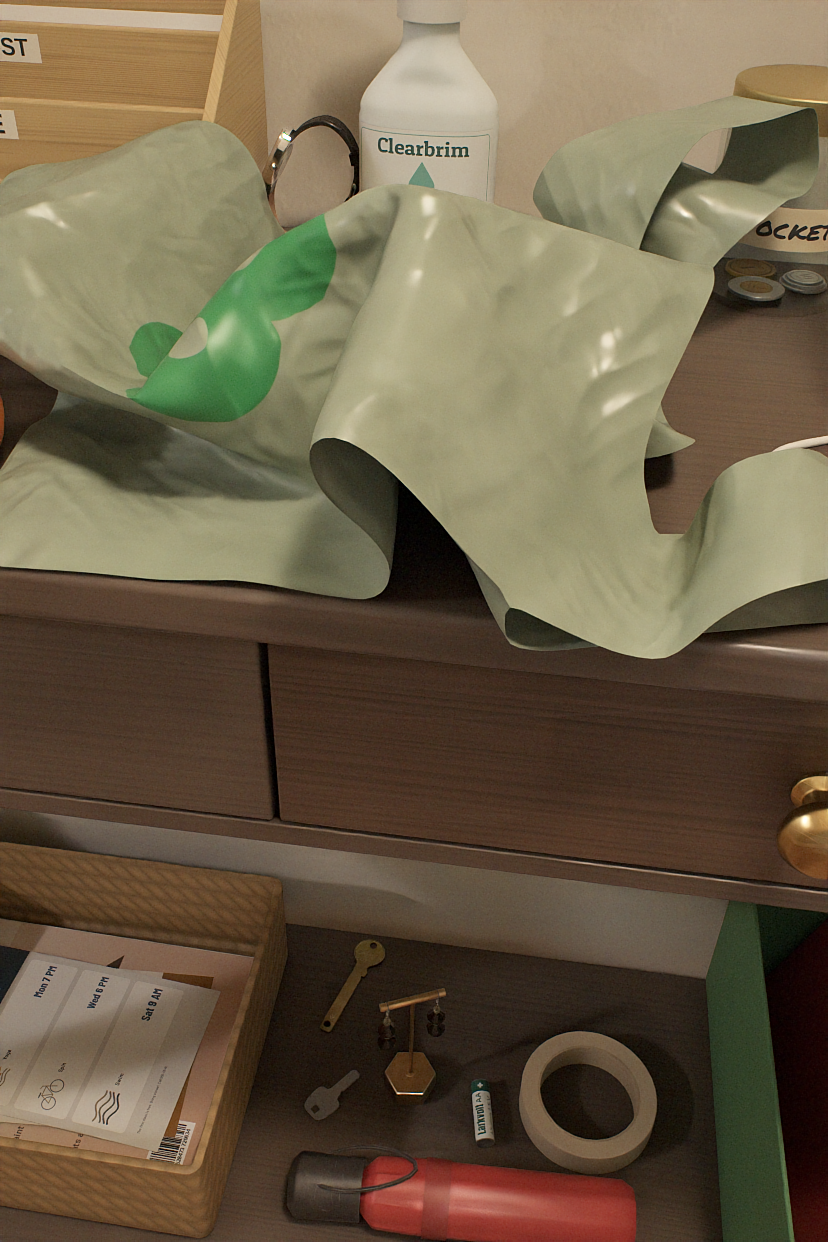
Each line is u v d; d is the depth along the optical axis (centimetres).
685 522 41.9
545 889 99.9
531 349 37.0
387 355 31.8
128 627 39.7
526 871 47.3
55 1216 83.0
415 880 101.7
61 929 100.6
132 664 43.3
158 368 38.2
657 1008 97.3
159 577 38.4
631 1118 89.6
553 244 38.1
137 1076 89.7
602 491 38.7
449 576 39.0
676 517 42.1
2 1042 91.7
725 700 40.2
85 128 54.0
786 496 36.3
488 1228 79.4
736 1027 84.9
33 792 49.0
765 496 36.4
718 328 55.3
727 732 41.1
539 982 99.1
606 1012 96.9
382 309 32.6
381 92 55.3
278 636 38.8
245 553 39.1
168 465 43.9
